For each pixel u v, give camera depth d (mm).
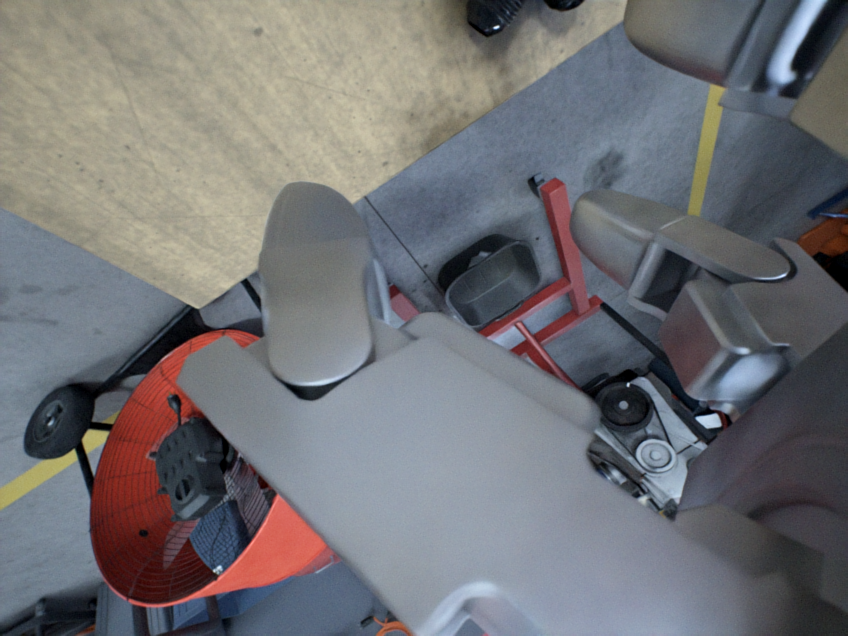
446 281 1534
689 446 1079
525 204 1530
